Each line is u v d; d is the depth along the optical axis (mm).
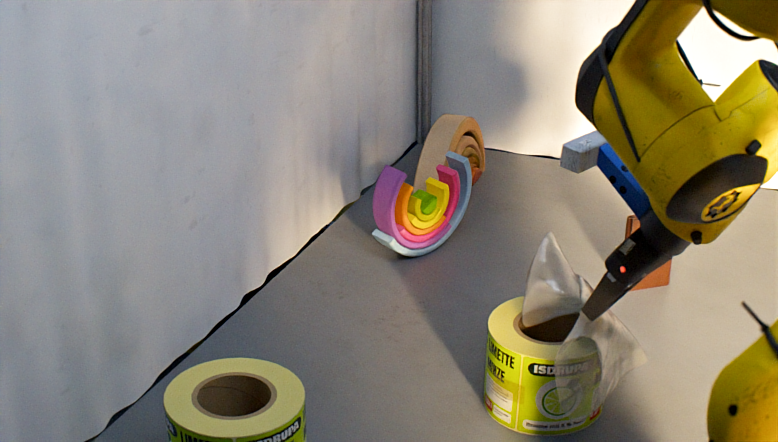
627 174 1038
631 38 867
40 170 1057
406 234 1549
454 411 1209
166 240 1284
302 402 1066
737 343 1296
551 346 1142
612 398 1209
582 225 1652
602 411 1186
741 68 1711
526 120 1916
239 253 1460
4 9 985
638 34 858
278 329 1400
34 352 1074
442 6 1931
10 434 1049
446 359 1315
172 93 1256
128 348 1223
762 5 691
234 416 1134
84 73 1100
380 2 1788
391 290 1489
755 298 1399
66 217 1096
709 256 1527
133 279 1222
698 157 838
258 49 1440
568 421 1145
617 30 883
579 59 1837
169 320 1312
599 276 1494
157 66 1221
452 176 1583
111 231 1170
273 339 1377
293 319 1424
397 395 1246
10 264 1027
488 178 1841
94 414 1173
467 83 1950
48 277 1088
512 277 1507
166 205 1274
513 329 1181
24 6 1005
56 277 1098
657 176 862
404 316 1420
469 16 1910
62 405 1129
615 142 903
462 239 1628
